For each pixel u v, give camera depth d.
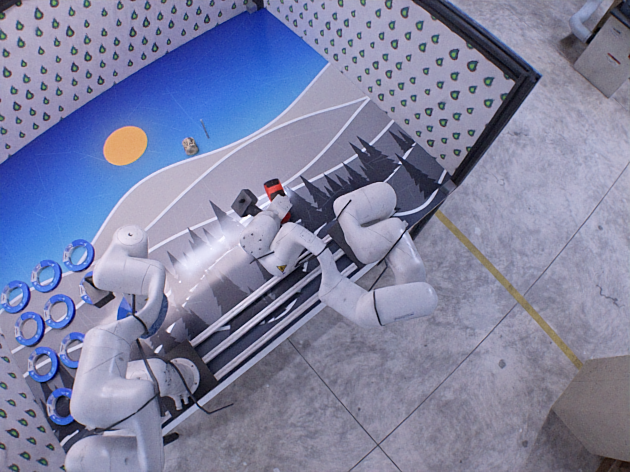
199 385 1.135
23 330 1.192
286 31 1.672
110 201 1.364
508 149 2.551
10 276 1.255
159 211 1.355
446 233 2.324
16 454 0.866
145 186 1.388
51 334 1.193
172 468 1.838
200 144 1.453
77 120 1.488
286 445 1.901
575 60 2.909
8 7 0.978
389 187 1.035
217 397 1.973
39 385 1.133
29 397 1.094
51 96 1.373
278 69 1.590
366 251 0.985
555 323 2.144
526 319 2.151
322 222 1.355
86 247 1.283
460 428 1.941
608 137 2.637
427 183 1.420
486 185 2.447
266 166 1.426
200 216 1.352
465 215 2.369
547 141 2.591
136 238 0.765
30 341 1.163
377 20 1.207
